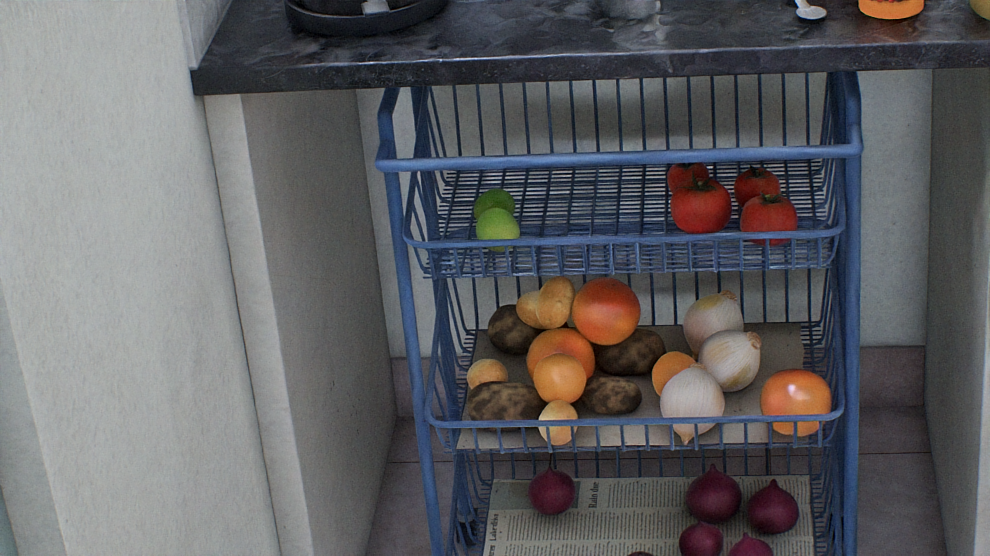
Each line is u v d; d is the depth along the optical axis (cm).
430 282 284.8
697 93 266.3
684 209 218.2
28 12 155.6
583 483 260.5
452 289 285.0
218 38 208.6
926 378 281.9
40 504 158.8
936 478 270.1
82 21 168.8
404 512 275.4
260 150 214.9
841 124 230.0
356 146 269.8
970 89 219.4
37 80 157.4
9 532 159.5
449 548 240.4
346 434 257.5
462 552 266.7
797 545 245.5
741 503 253.8
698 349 239.5
